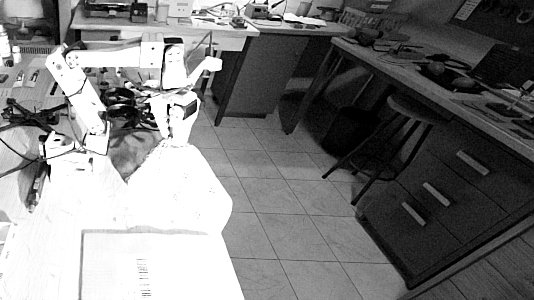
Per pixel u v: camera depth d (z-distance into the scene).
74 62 0.399
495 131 0.974
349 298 1.255
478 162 1.021
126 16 1.918
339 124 1.946
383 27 1.927
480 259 0.957
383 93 1.958
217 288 0.395
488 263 0.926
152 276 0.404
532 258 0.819
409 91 1.307
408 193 1.302
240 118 2.404
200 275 0.409
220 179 1.833
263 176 1.861
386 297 1.257
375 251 1.439
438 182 1.179
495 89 1.202
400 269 1.357
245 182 1.815
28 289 0.396
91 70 0.933
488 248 0.923
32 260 0.429
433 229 1.190
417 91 1.248
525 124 0.972
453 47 1.599
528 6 1.260
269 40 1.926
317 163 1.971
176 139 0.467
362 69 2.213
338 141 1.985
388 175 1.888
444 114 1.161
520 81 1.185
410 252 1.280
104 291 0.391
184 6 1.938
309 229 1.542
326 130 2.292
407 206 1.274
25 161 0.601
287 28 1.857
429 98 1.198
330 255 1.421
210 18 1.961
